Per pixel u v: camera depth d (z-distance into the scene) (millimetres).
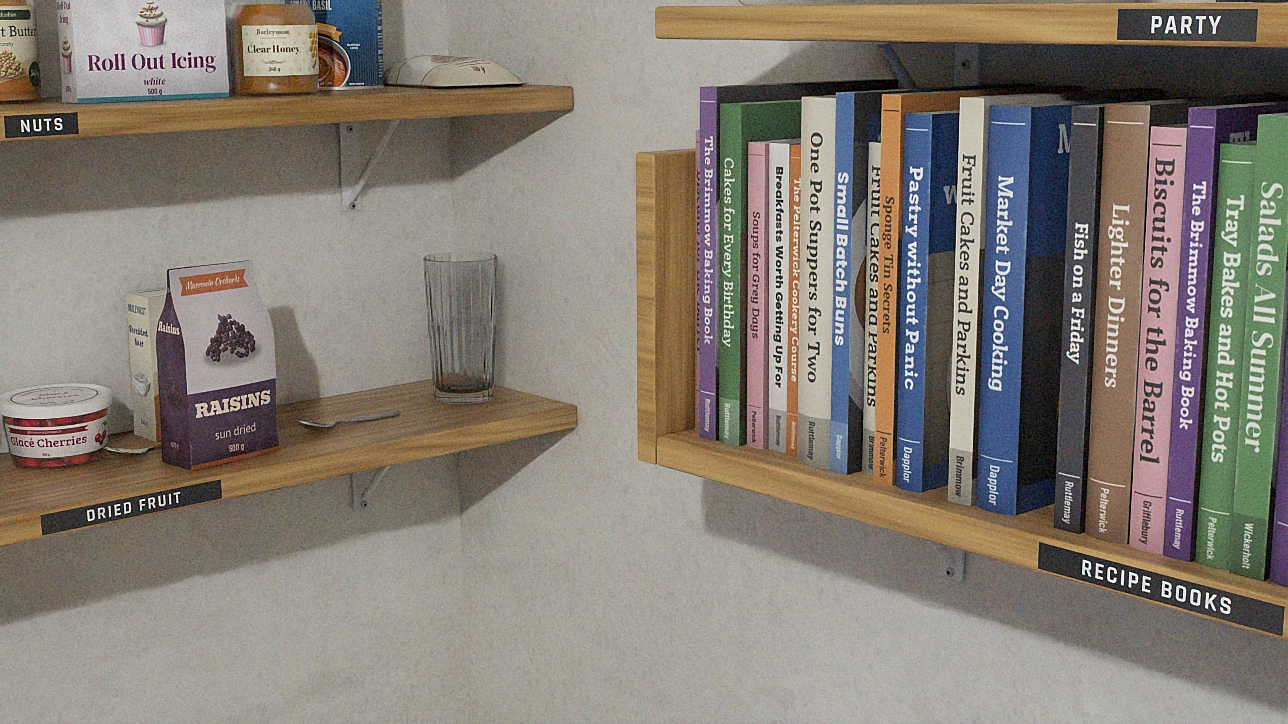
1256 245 883
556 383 1664
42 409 1398
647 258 1208
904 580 1363
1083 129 951
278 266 1630
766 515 1471
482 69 1566
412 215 1723
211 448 1418
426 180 1728
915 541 1349
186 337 1390
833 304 1110
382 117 1448
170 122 1321
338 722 1752
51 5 1447
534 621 1745
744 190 1164
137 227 1529
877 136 1093
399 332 1733
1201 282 910
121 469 1415
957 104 1082
